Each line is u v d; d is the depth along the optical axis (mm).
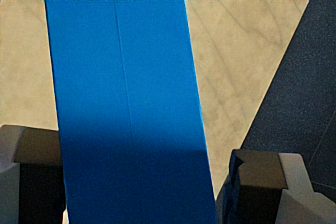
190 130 138
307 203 133
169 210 134
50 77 254
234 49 292
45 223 141
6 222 136
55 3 142
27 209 139
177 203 135
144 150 137
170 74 140
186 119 138
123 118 138
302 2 301
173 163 136
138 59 140
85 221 133
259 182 139
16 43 243
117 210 134
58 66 139
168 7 143
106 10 142
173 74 140
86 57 140
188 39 142
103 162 136
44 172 136
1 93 247
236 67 296
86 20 141
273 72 307
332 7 1435
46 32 247
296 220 135
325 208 132
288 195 136
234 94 301
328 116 1546
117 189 135
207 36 283
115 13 142
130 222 134
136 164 136
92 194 134
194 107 139
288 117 1486
